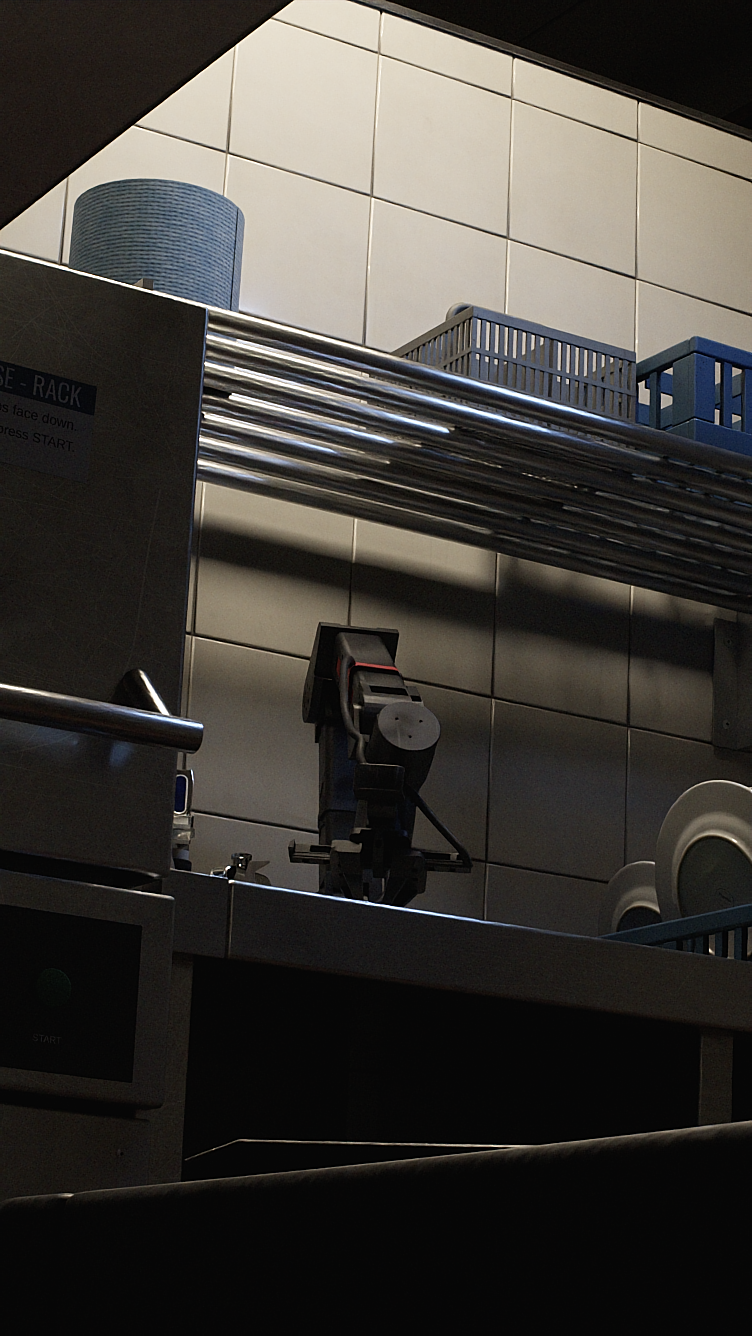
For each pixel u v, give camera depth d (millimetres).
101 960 2124
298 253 3312
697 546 3316
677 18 4434
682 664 3496
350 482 3146
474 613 3338
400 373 2803
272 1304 414
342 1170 407
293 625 3196
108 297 2271
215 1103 3009
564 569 3427
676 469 3059
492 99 3529
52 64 418
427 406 2894
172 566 2250
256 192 3298
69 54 415
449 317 3126
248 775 3121
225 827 3090
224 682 3130
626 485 3104
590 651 3421
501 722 3325
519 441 2966
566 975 2404
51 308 2240
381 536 3289
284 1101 3055
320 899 2287
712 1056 2509
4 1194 2053
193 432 2288
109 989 2123
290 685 3176
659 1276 337
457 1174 379
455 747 3281
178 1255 442
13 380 2206
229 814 3097
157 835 2189
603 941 2434
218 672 3129
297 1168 492
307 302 3304
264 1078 3048
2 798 2124
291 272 3301
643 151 3651
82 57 416
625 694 3436
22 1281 490
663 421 3251
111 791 2176
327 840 2889
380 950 2308
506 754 3319
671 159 3676
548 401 2897
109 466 2238
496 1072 2987
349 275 3346
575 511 3227
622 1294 343
